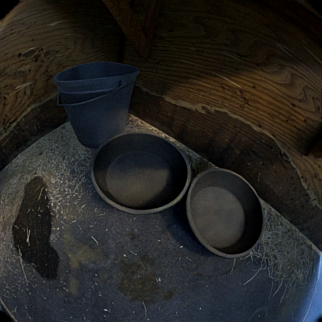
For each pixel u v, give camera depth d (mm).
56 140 535
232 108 436
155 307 237
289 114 304
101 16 315
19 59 172
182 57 411
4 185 302
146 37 380
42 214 322
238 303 247
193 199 492
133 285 276
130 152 572
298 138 319
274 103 323
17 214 273
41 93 383
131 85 419
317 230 367
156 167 554
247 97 376
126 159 547
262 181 520
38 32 153
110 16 347
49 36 215
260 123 399
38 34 162
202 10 230
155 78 537
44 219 315
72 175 450
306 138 294
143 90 616
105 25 379
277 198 504
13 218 254
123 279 282
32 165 418
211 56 353
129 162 541
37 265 205
